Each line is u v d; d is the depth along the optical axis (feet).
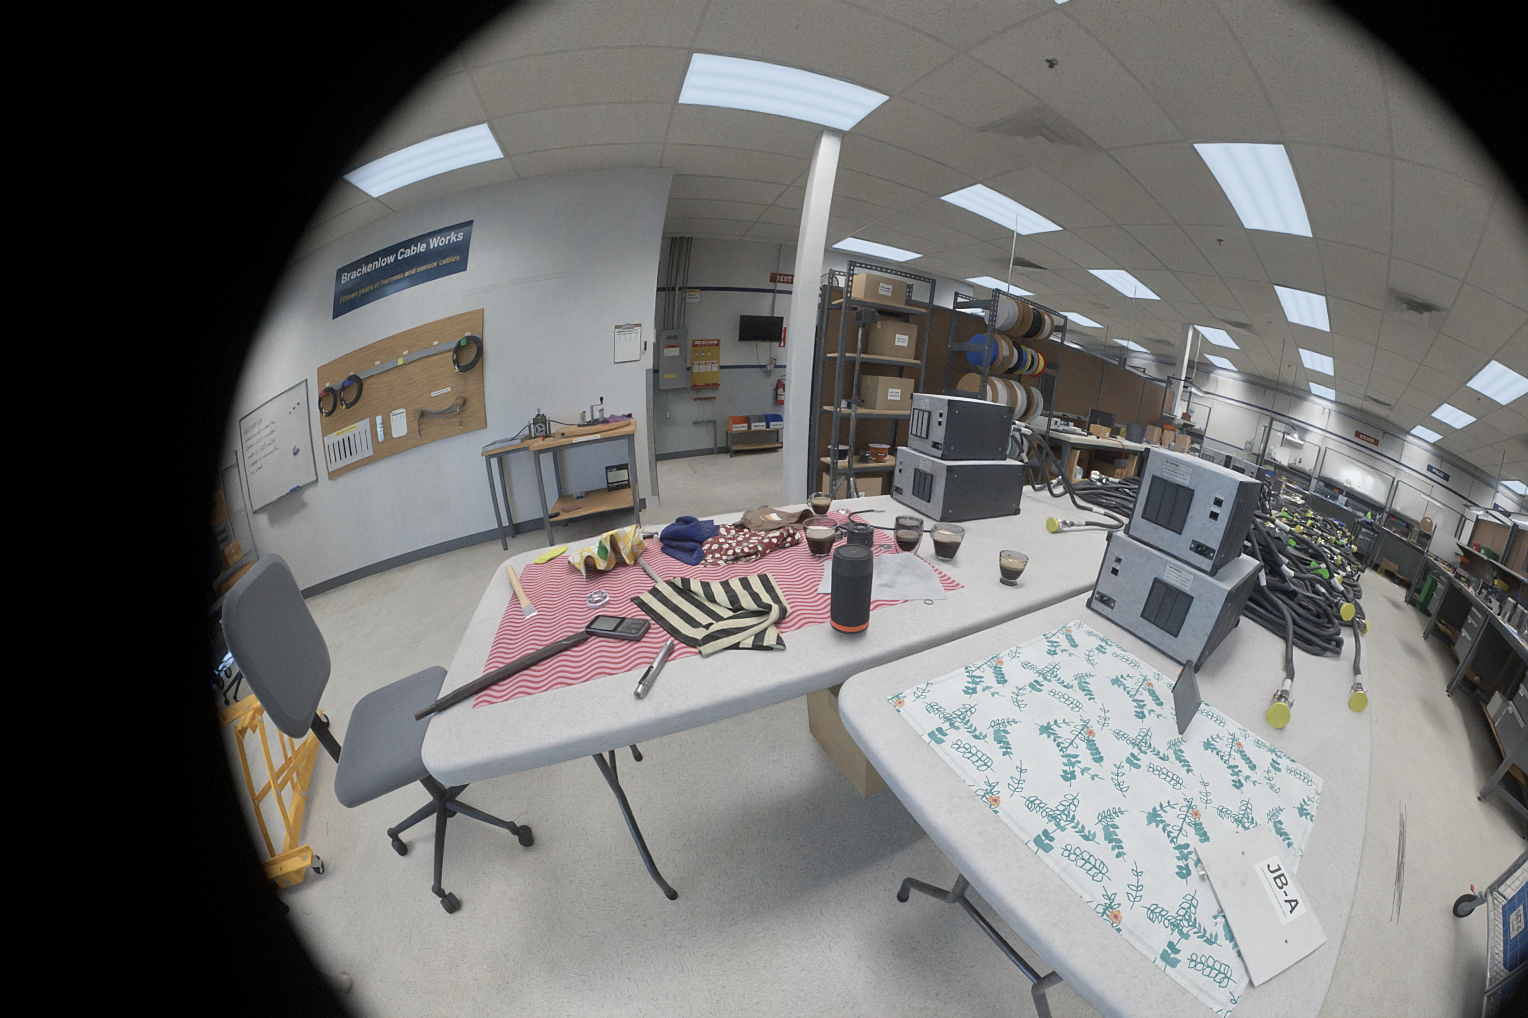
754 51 2.597
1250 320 12.573
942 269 17.920
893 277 17.893
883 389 8.808
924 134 5.811
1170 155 4.534
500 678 1.407
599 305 7.129
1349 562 5.157
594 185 5.139
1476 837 1.955
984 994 2.253
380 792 1.085
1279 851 1.098
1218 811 1.350
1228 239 7.024
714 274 13.311
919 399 3.951
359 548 4.452
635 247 6.866
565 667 1.637
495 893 1.814
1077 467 12.043
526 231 4.706
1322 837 1.127
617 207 5.913
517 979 1.282
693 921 2.435
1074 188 7.322
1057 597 3.013
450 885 1.574
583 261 6.212
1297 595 2.885
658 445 15.556
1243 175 4.046
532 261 5.295
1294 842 1.140
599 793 3.227
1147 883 1.098
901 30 2.464
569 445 6.782
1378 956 1.495
